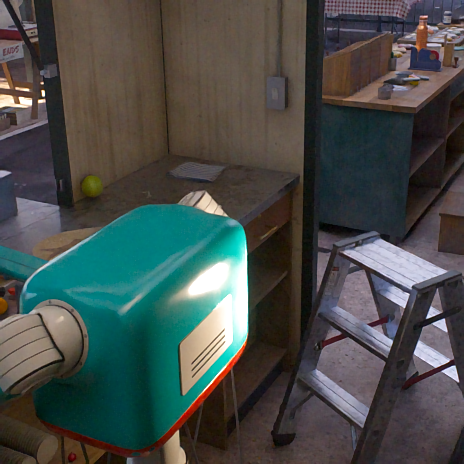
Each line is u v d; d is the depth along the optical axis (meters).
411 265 2.596
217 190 2.837
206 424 2.882
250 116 3.000
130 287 1.168
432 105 4.955
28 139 6.762
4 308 2.012
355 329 2.649
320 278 4.167
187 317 1.251
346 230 4.753
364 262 2.627
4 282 2.176
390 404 2.521
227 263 1.361
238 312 1.441
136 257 1.260
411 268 2.576
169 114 3.189
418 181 5.189
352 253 2.694
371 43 4.565
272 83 2.857
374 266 2.596
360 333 2.624
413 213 4.730
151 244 1.307
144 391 1.180
